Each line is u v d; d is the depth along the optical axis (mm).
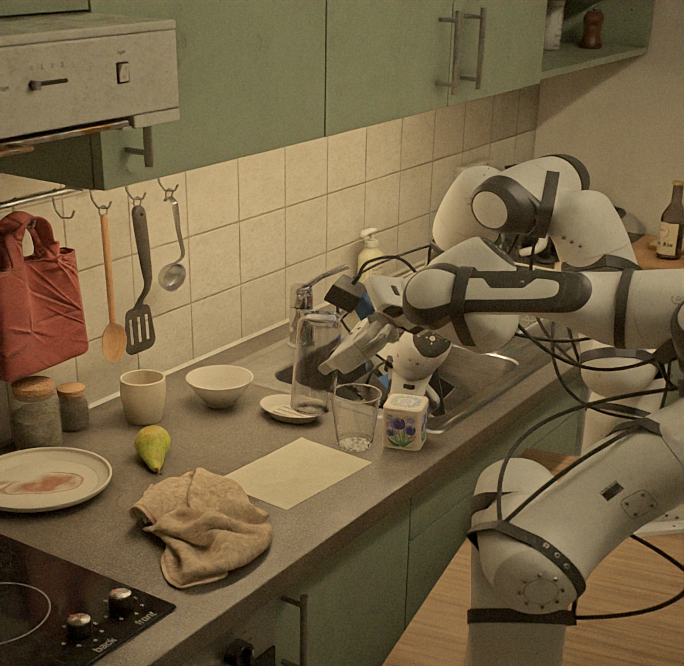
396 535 1973
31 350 1877
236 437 2013
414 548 2044
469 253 1626
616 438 1272
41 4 1401
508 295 1471
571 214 1799
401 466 1918
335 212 2624
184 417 2087
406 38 2077
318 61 1880
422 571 2096
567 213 1803
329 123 1948
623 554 1882
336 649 1897
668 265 2967
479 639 1373
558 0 2985
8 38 1202
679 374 3131
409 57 2101
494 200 1812
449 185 3030
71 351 1945
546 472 1394
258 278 2448
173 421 2071
